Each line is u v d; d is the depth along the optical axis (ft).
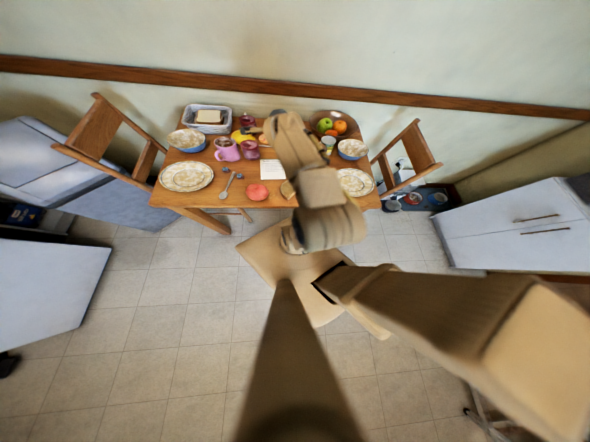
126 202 2.965
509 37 1.880
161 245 4.025
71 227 3.980
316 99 2.525
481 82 2.354
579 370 0.330
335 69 2.139
